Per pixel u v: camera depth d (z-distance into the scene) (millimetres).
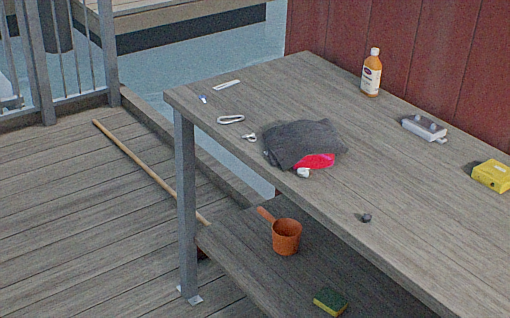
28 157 3188
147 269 2540
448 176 1607
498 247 1380
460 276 1297
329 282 2085
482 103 1748
